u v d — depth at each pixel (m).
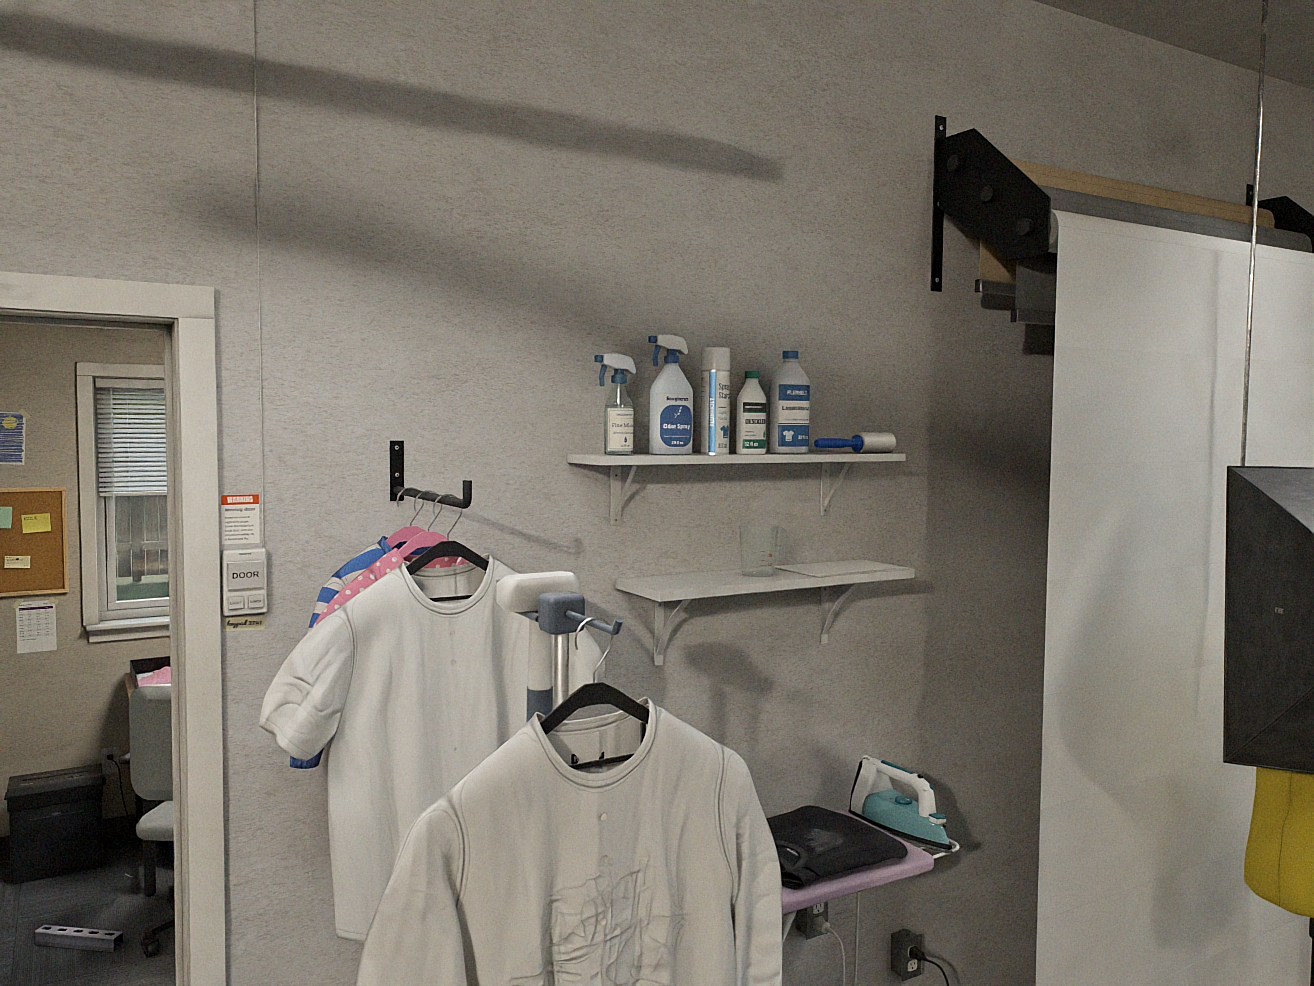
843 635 2.608
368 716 1.664
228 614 1.833
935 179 2.672
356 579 1.756
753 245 2.395
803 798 2.571
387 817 1.693
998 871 2.963
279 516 1.886
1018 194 2.457
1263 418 2.903
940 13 2.653
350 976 2.005
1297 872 2.452
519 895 1.175
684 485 2.335
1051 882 2.540
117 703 4.443
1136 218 2.749
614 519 2.241
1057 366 2.443
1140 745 2.696
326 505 1.928
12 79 1.641
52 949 3.547
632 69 2.206
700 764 1.290
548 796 1.185
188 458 1.792
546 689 1.362
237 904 1.889
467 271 2.043
